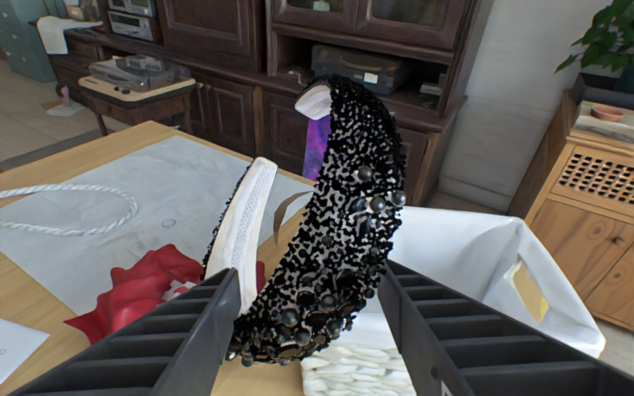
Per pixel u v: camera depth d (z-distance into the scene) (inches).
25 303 15.89
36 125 96.54
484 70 64.10
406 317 4.19
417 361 3.81
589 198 43.54
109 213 21.49
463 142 72.67
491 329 3.71
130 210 21.22
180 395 3.21
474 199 77.16
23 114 102.05
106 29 90.49
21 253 18.35
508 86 63.35
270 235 20.69
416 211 14.29
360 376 11.79
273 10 63.28
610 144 39.49
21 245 18.83
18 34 117.62
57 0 119.97
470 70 62.87
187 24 74.16
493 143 69.62
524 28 57.97
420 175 60.39
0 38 126.23
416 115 56.78
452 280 15.72
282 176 26.32
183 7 72.42
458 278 15.64
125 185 24.07
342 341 10.11
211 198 23.43
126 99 59.52
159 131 31.58
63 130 94.98
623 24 44.06
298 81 68.00
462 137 72.27
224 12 67.60
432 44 51.65
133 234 20.04
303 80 67.28
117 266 17.99
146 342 3.64
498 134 68.29
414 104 58.88
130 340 3.63
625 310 48.06
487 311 3.88
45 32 99.03
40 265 17.75
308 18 59.90
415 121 54.98
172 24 76.17
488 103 66.49
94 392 2.84
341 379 12.10
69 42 97.69
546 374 2.85
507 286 13.26
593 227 44.96
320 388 12.60
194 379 3.59
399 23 52.93
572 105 50.27
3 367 13.46
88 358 3.44
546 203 46.56
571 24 54.64
